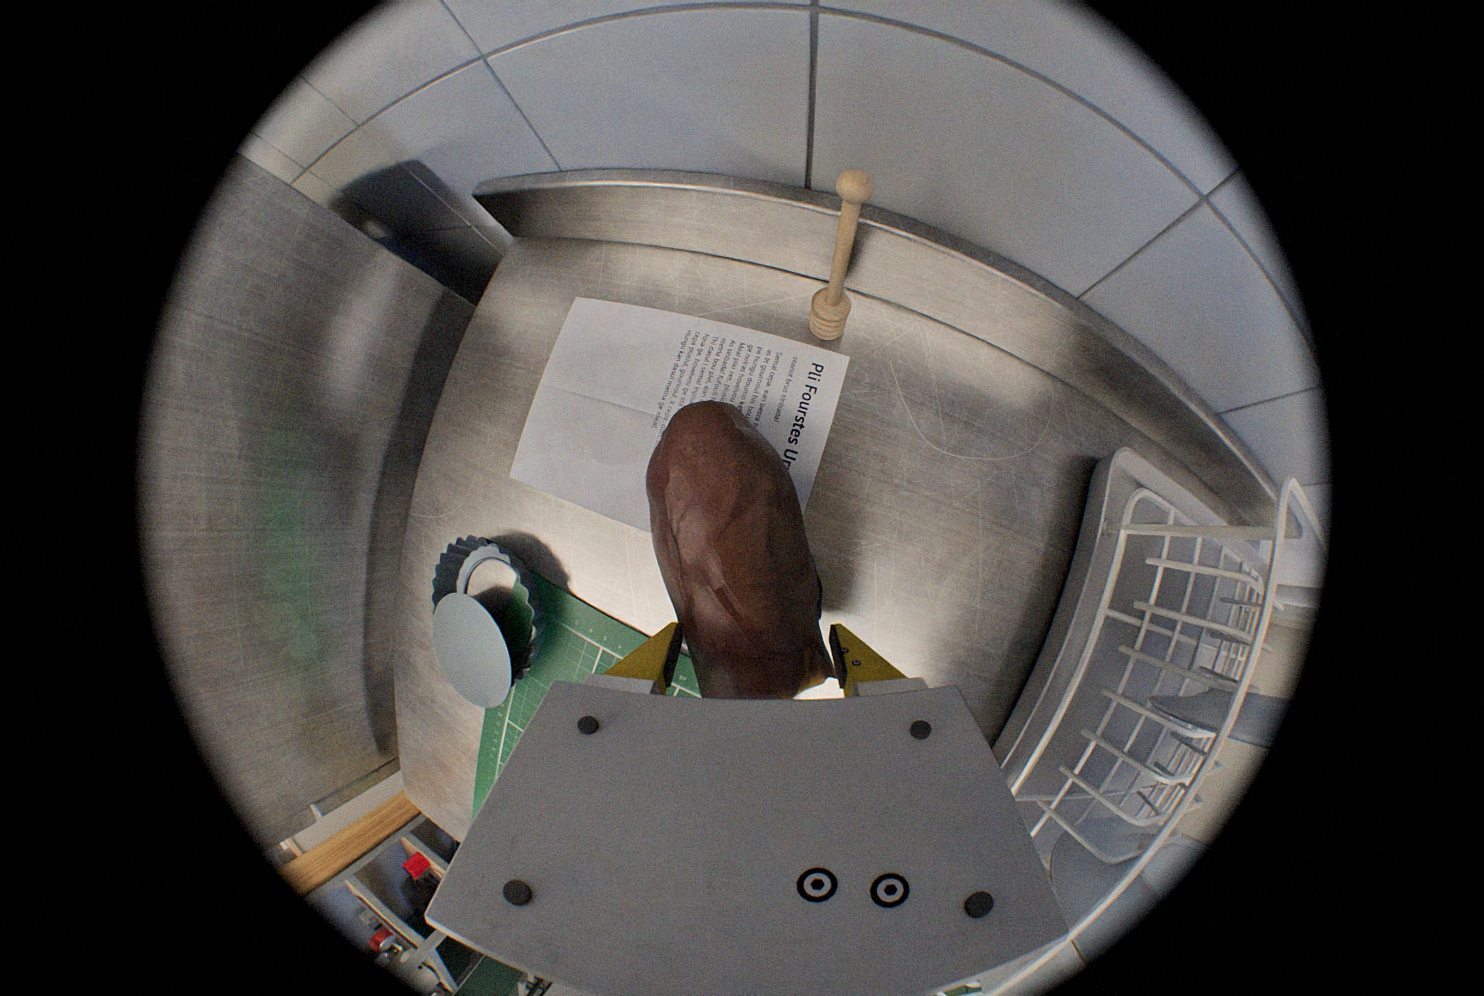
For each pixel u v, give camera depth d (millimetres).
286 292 96
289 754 110
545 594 205
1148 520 160
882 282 177
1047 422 178
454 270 348
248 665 94
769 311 201
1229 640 95
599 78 93
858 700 96
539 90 98
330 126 77
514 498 213
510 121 118
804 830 59
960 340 187
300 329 115
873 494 189
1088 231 87
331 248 112
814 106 96
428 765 216
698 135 125
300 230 86
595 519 206
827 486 192
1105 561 164
